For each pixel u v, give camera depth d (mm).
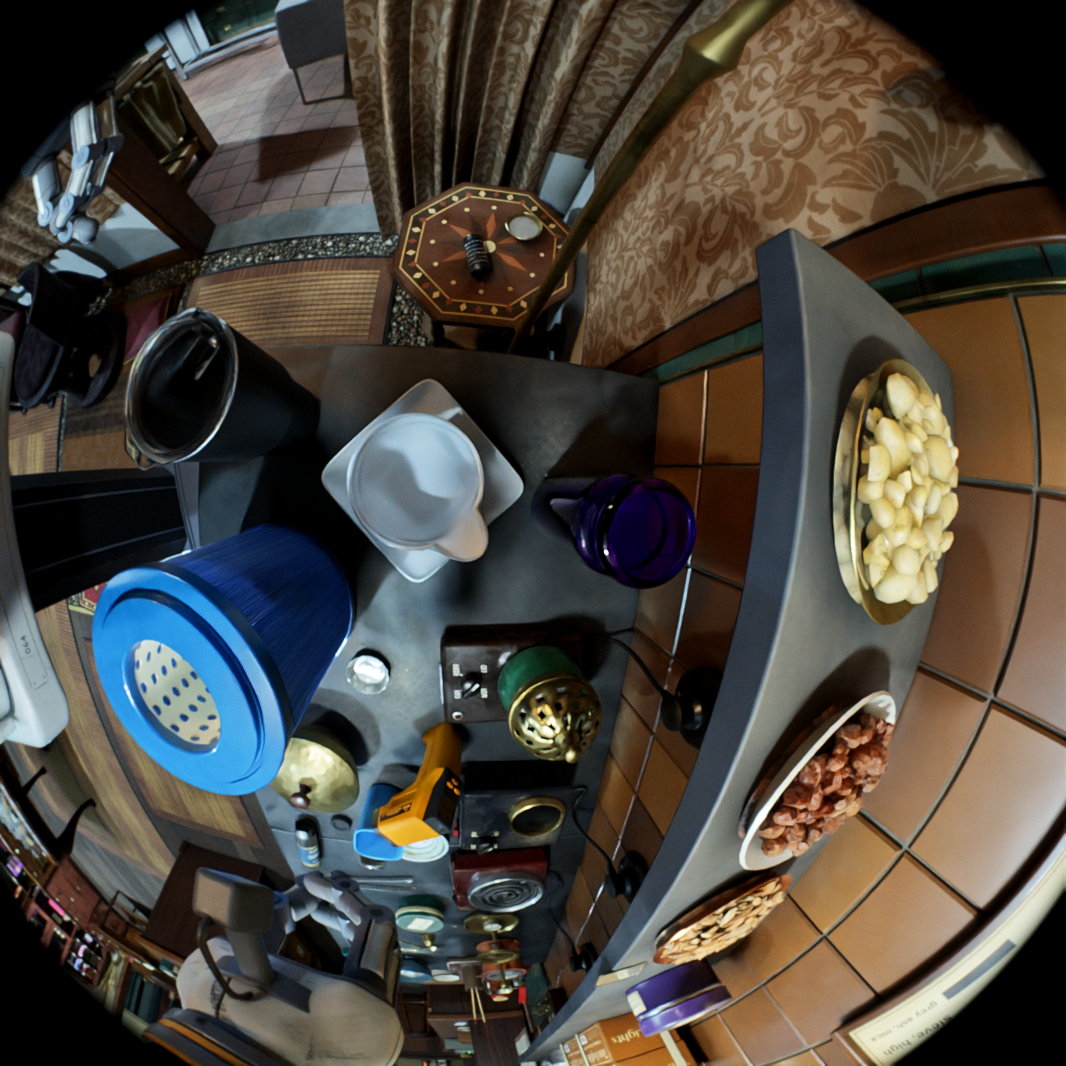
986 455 93
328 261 1027
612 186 233
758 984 132
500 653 414
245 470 354
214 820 1266
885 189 107
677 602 388
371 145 556
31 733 135
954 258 81
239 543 263
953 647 110
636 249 513
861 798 93
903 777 120
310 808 357
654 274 465
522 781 443
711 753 113
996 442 86
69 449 834
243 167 795
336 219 994
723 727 110
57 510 357
